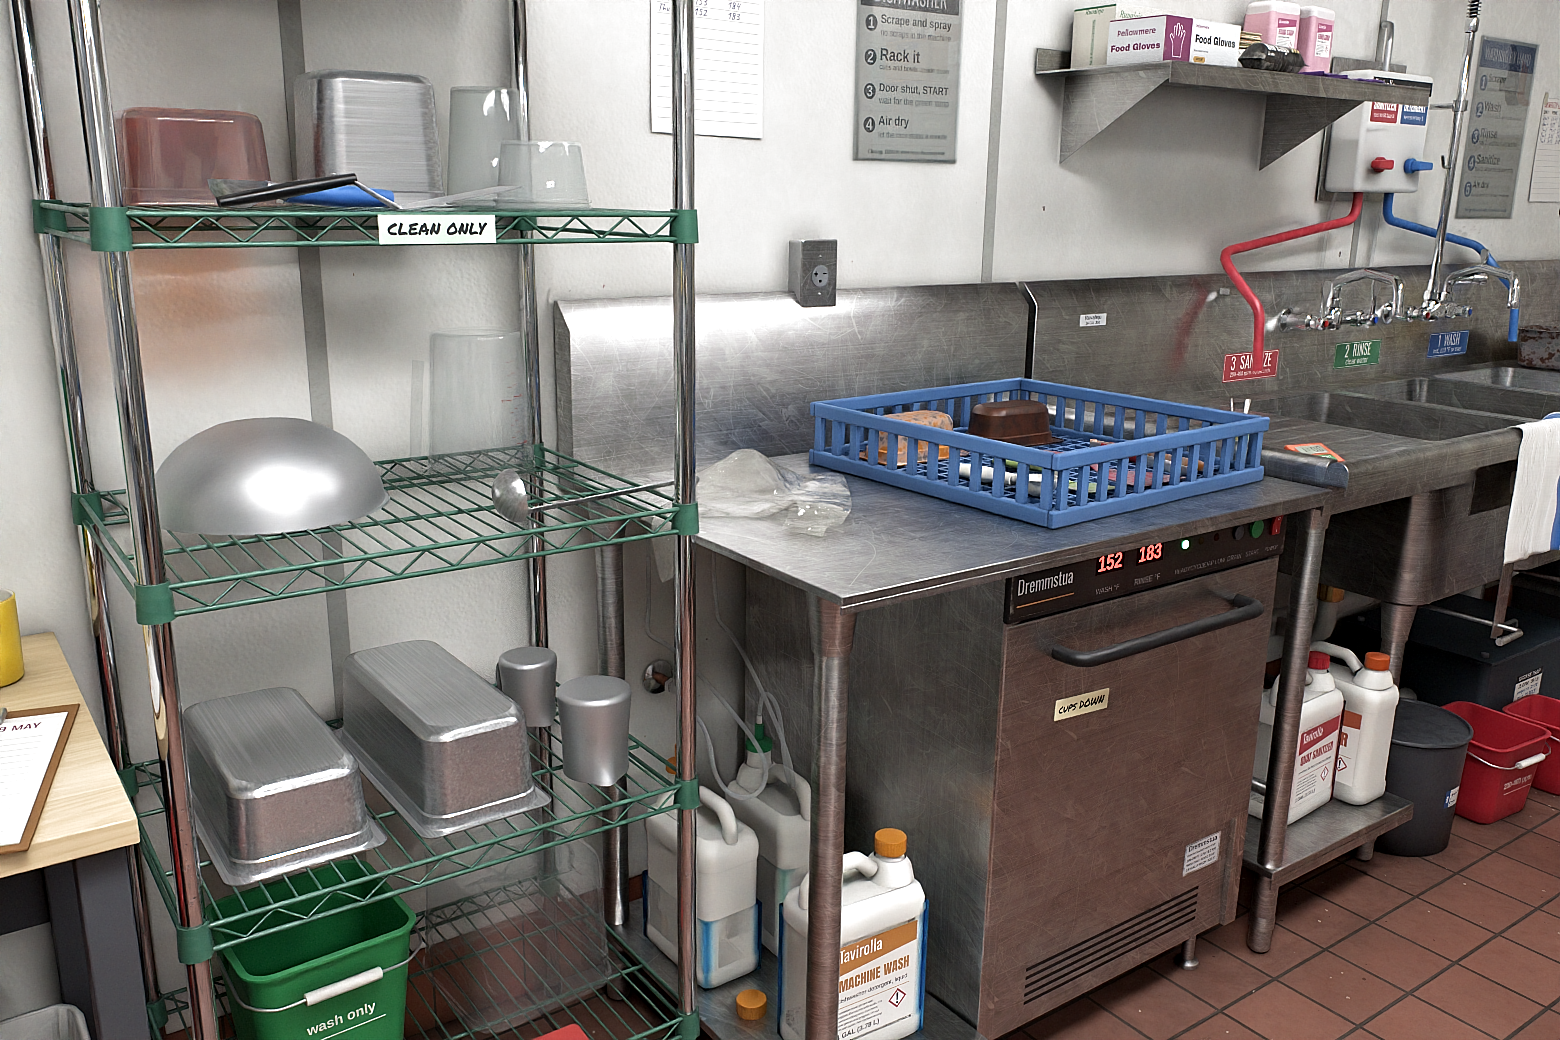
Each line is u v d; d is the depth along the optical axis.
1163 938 2.027
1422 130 2.910
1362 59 2.865
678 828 1.606
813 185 2.058
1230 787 2.024
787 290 2.074
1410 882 2.446
